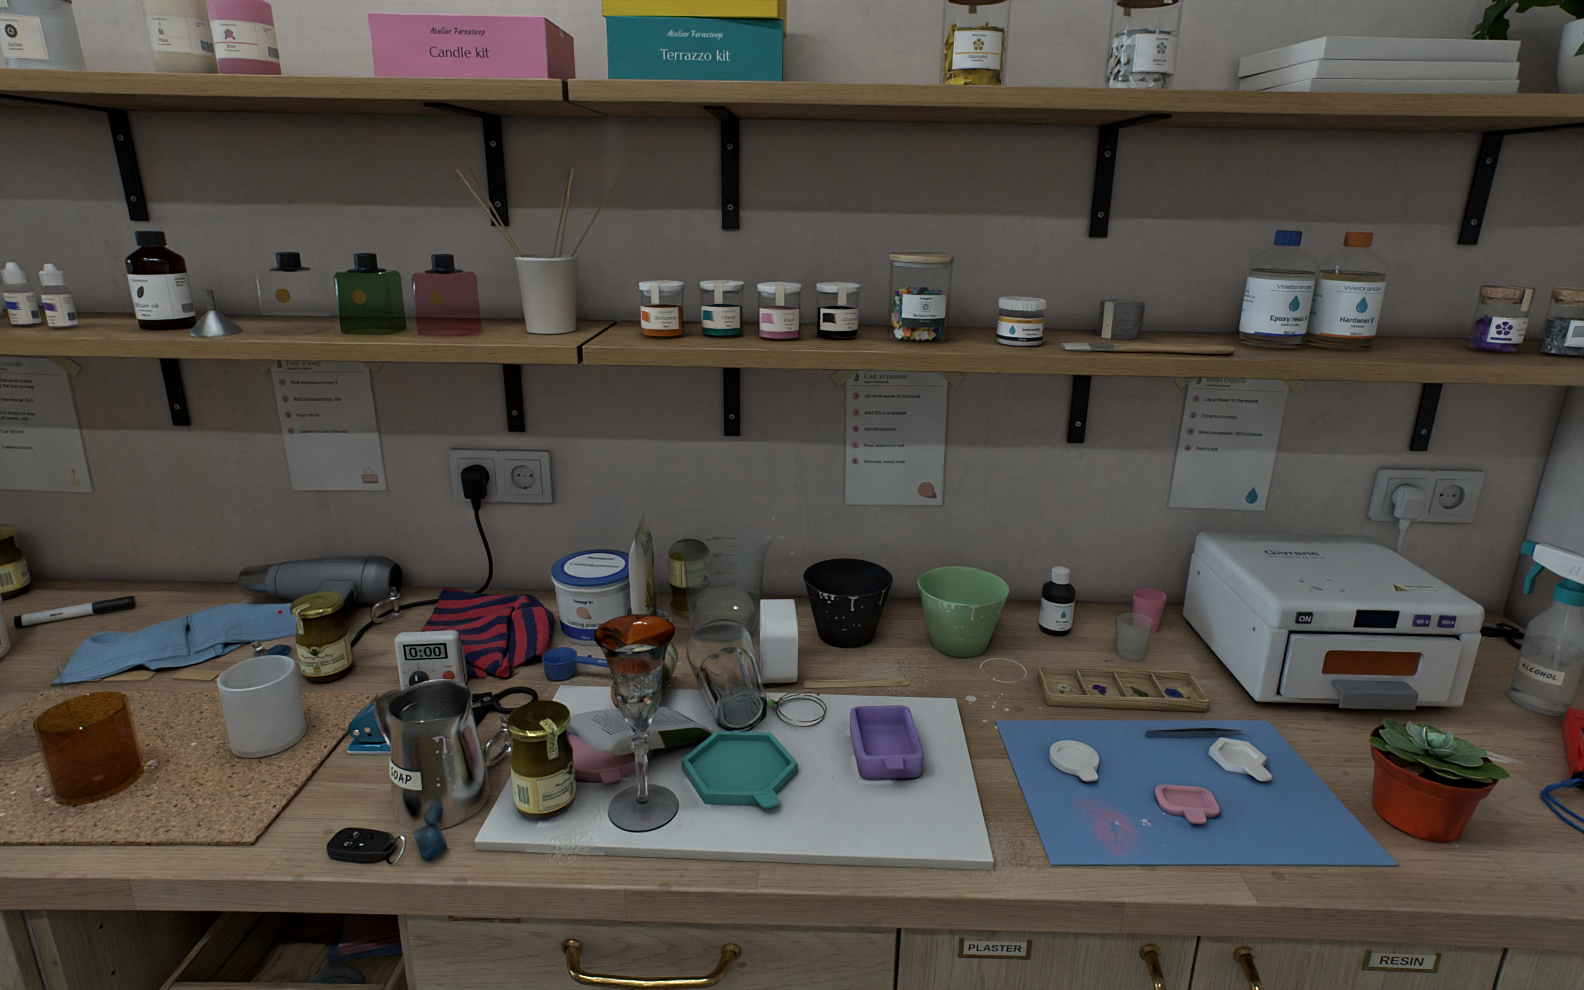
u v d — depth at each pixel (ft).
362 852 2.697
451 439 4.356
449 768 2.827
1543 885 2.720
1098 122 3.701
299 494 4.456
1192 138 3.880
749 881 2.669
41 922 2.957
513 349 3.478
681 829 2.825
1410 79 3.223
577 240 4.057
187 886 2.660
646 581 3.805
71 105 3.633
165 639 3.869
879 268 4.074
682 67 3.268
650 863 2.733
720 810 2.916
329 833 2.833
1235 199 3.955
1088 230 4.007
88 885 2.663
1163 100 3.165
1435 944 2.812
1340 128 3.749
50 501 4.489
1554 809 3.043
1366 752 3.344
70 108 3.919
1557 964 2.824
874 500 4.410
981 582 4.163
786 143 3.916
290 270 3.601
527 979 2.919
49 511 4.505
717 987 2.916
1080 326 4.139
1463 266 4.026
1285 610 3.467
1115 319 3.850
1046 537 4.461
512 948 2.881
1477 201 3.922
